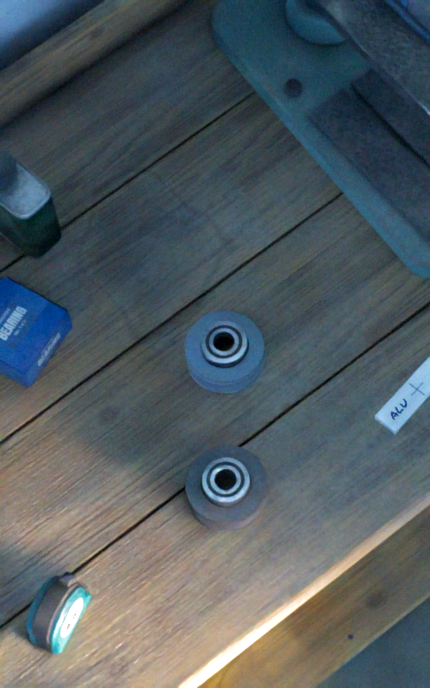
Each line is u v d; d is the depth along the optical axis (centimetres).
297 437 216.3
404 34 205.5
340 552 210.6
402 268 224.3
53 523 213.7
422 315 221.7
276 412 217.7
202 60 237.3
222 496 209.3
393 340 220.6
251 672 274.8
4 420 219.0
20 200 218.2
